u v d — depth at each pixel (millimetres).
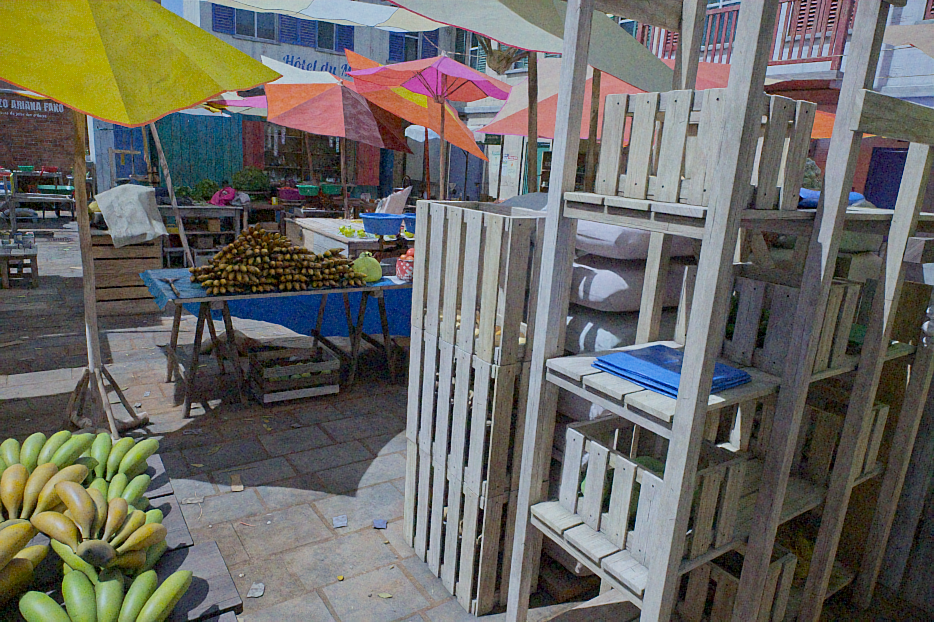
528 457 1810
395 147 8204
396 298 5129
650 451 1940
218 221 7898
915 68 7493
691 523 1732
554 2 2386
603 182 1587
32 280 6257
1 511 863
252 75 3379
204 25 12502
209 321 4119
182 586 811
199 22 12471
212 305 3417
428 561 2431
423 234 2215
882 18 1368
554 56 12608
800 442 2110
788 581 2025
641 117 1470
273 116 7499
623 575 1539
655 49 10597
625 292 2002
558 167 1603
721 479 1621
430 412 2286
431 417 2283
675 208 1319
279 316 4565
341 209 8517
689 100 1359
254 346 4344
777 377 1694
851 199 1739
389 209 6927
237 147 10406
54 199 9282
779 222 1593
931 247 1723
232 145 10354
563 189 1607
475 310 2001
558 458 2250
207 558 976
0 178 8812
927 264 7565
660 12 1719
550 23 2272
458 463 2152
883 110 1428
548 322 1694
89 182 13191
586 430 1825
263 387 3727
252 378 3991
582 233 2054
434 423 2338
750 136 1196
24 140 12392
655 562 1444
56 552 880
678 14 1760
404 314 5263
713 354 1309
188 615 855
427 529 2405
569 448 1783
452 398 2261
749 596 1738
